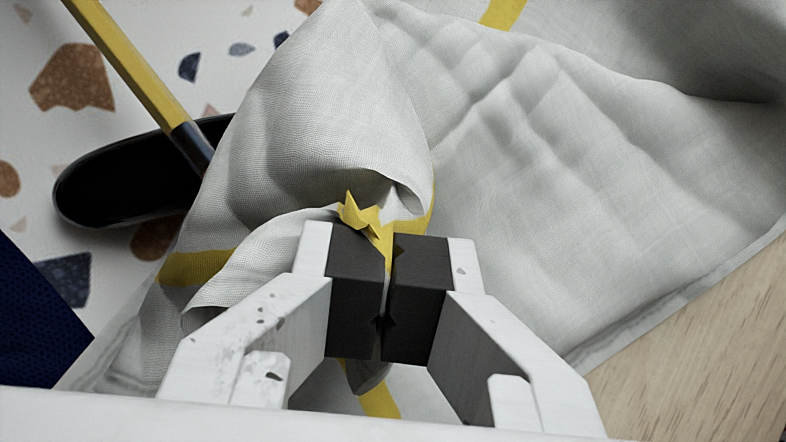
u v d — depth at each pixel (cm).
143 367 14.1
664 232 16.8
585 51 17.1
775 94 17.2
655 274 16.7
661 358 18.6
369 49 12.5
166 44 16.4
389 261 9.2
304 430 5.1
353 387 11.1
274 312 7.4
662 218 16.9
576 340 16.7
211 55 16.5
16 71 16.0
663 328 18.5
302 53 11.8
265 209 11.6
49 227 16.2
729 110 17.4
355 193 11.2
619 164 16.9
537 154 16.2
